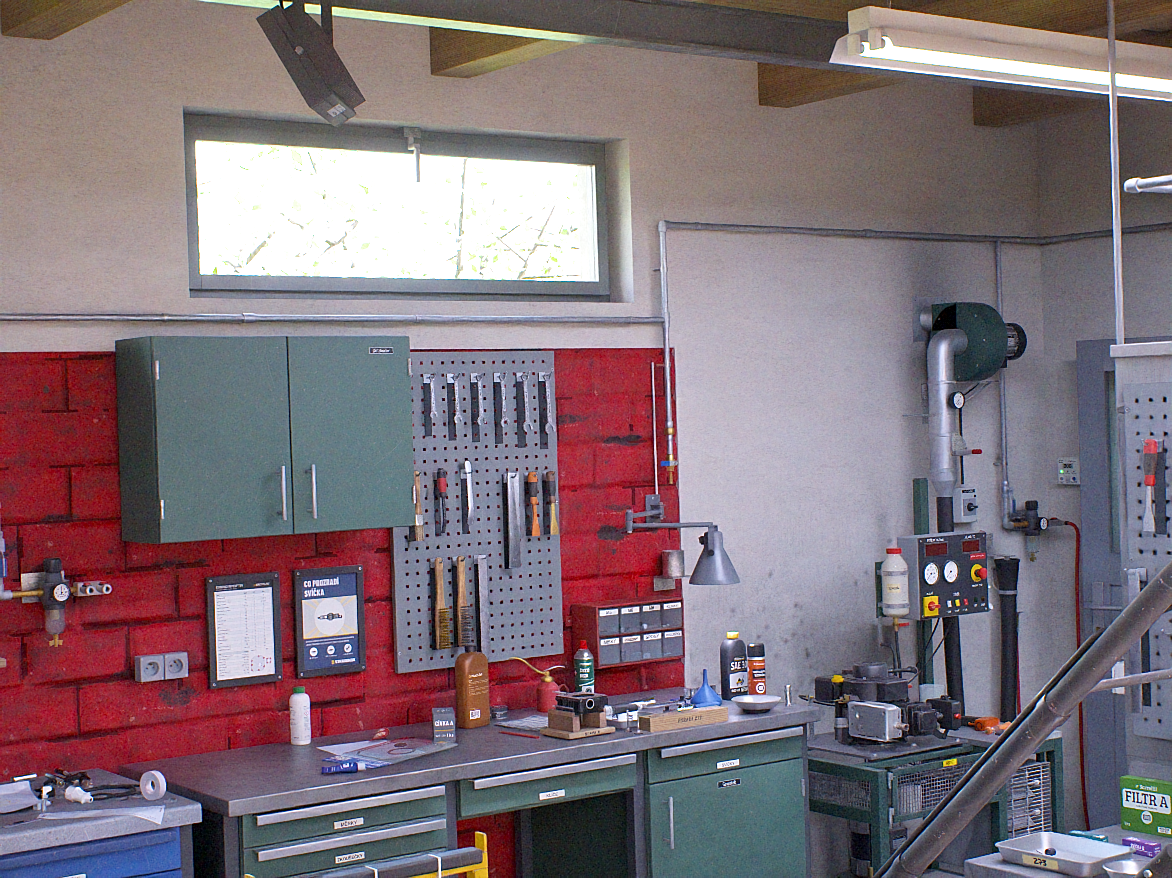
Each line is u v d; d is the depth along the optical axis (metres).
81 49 5.290
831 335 6.951
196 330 5.486
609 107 6.364
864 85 6.401
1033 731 1.482
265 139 5.716
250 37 5.593
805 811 5.970
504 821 6.114
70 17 4.955
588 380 6.311
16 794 4.937
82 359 5.307
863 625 7.035
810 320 6.891
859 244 7.037
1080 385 7.231
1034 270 7.603
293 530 5.379
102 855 4.609
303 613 5.672
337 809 4.938
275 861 4.870
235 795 4.826
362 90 5.812
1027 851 3.969
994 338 6.956
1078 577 7.422
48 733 5.228
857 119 7.036
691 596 6.556
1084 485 7.233
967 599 6.602
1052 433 7.608
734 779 5.769
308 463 5.402
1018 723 1.505
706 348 6.603
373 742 5.557
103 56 5.328
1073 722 7.574
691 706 6.007
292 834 4.899
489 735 5.615
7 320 5.102
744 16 5.161
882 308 7.104
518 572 6.109
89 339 5.298
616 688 6.369
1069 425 7.538
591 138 6.382
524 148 6.268
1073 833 4.174
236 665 5.543
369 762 5.207
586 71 6.310
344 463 5.469
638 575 6.441
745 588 6.700
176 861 4.721
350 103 4.020
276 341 5.345
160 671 5.371
